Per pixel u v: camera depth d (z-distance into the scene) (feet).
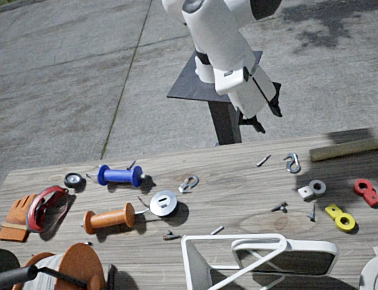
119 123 8.066
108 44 11.622
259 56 3.832
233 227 2.378
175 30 10.935
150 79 9.137
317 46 8.106
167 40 10.568
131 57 10.409
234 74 1.749
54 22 15.069
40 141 8.456
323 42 8.158
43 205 3.017
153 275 2.281
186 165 2.937
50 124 8.907
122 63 10.286
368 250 2.015
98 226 2.567
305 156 2.651
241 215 2.430
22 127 9.200
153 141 7.244
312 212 2.273
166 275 2.255
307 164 2.591
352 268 1.968
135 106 8.398
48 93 10.228
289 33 8.882
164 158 3.076
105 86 9.551
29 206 2.791
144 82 9.111
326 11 9.177
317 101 6.739
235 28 1.692
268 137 6.403
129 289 2.255
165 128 7.448
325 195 2.358
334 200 2.311
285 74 7.659
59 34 13.748
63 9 16.127
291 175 2.559
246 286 2.060
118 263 2.421
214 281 2.137
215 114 4.316
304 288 1.961
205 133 6.972
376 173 2.371
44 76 11.199
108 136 7.830
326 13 9.101
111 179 2.885
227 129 4.509
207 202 2.594
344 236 2.115
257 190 2.547
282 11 9.869
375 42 7.596
